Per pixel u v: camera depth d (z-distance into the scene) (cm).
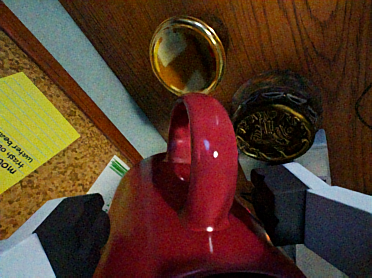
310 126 18.6
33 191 22.0
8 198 20.5
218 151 5.6
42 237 5.1
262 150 22.7
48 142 23.8
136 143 35.8
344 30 20.2
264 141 21.5
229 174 5.7
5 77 21.8
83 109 27.2
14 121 21.7
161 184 8.9
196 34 18.5
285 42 22.4
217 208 5.8
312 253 44.2
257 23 22.1
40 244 5.1
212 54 19.2
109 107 32.5
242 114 20.3
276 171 6.2
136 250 5.6
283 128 19.8
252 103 19.5
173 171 10.2
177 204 7.2
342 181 32.8
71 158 25.5
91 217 6.2
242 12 21.9
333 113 25.9
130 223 7.0
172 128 11.9
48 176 23.3
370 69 21.7
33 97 23.4
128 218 7.4
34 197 22.0
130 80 33.6
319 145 25.6
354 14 19.3
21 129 22.0
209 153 5.6
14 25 22.8
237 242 5.5
